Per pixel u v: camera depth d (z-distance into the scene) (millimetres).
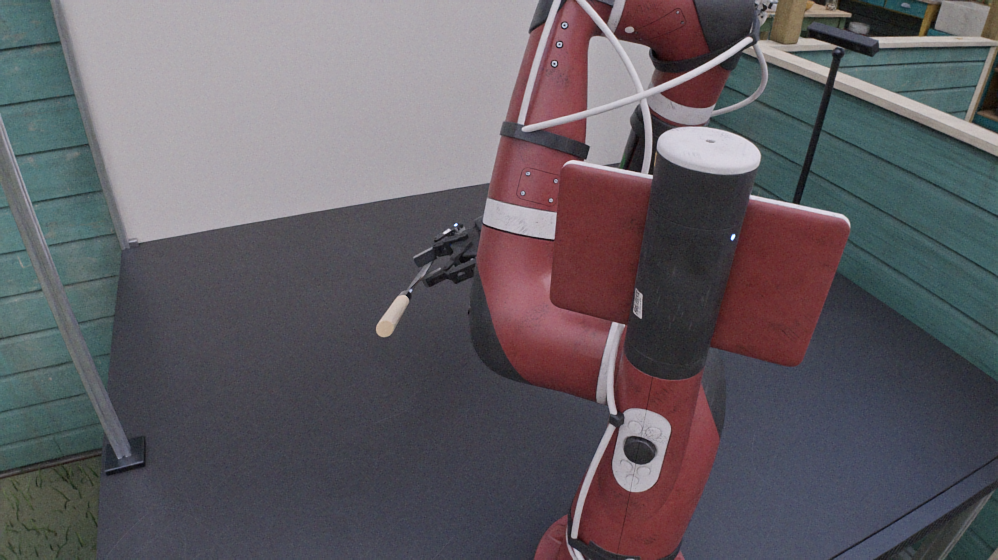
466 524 892
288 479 943
